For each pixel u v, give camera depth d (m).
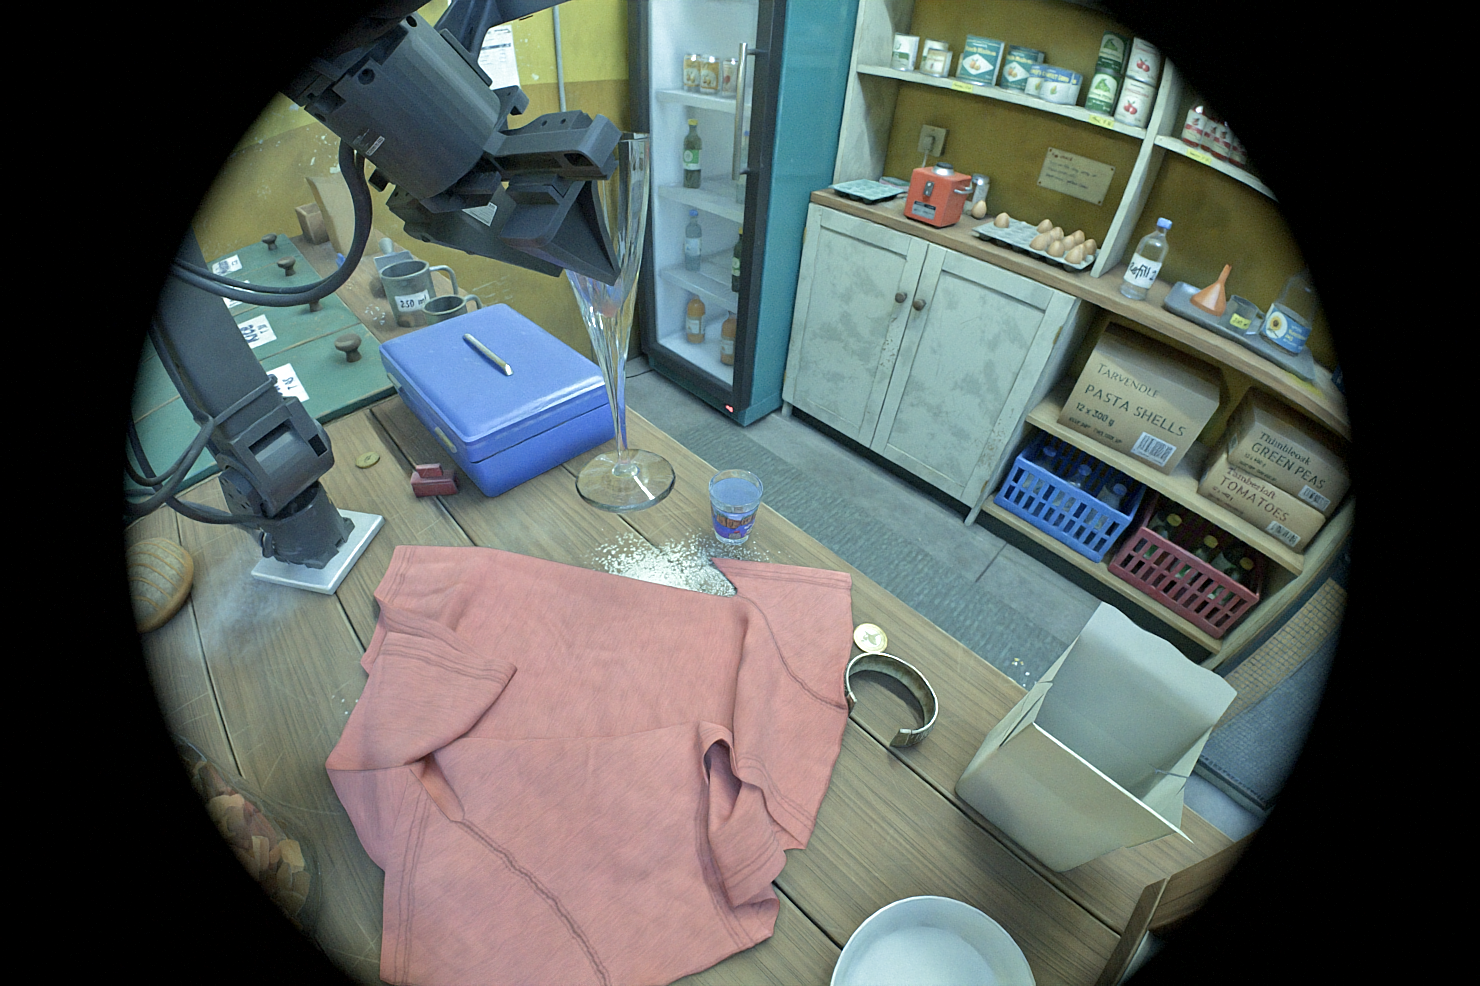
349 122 0.168
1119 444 1.378
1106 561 1.585
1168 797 0.250
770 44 1.220
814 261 1.719
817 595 0.459
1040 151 1.414
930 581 1.627
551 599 0.438
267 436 0.353
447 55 0.175
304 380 0.627
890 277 1.564
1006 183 1.527
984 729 0.383
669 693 0.385
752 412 2.075
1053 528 1.624
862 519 1.799
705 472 0.568
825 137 1.545
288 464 0.360
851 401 1.898
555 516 0.509
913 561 1.681
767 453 2.023
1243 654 0.976
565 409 0.521
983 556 1.718
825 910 0.295
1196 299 1.202
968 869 0.313
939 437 1.712
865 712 0.389
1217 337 1.086
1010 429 1.518
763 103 1.321
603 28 1.556
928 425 1.720
